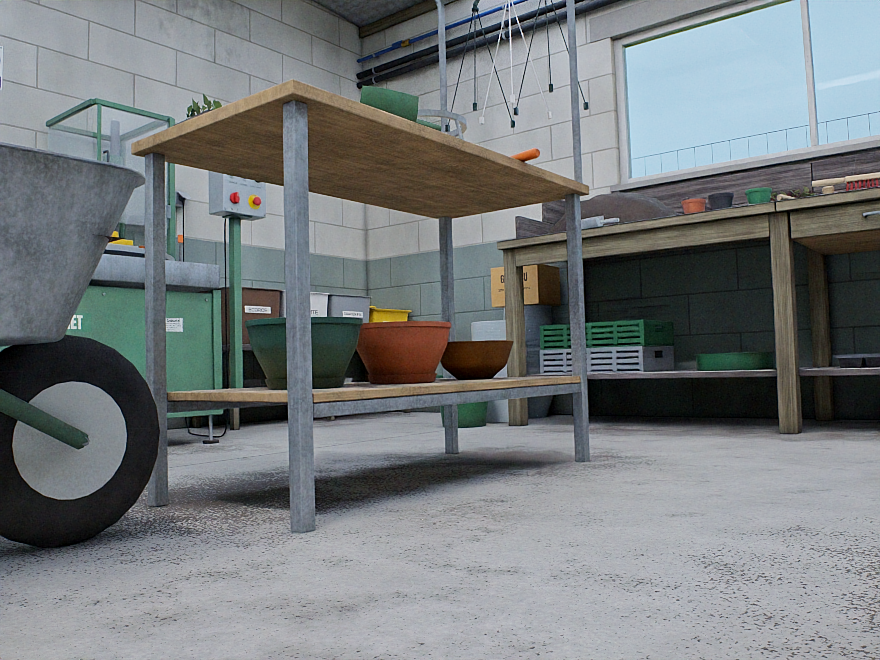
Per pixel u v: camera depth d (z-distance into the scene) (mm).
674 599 946
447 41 4804
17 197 1032
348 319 1680
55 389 1302
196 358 3160
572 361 2308
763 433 2922
